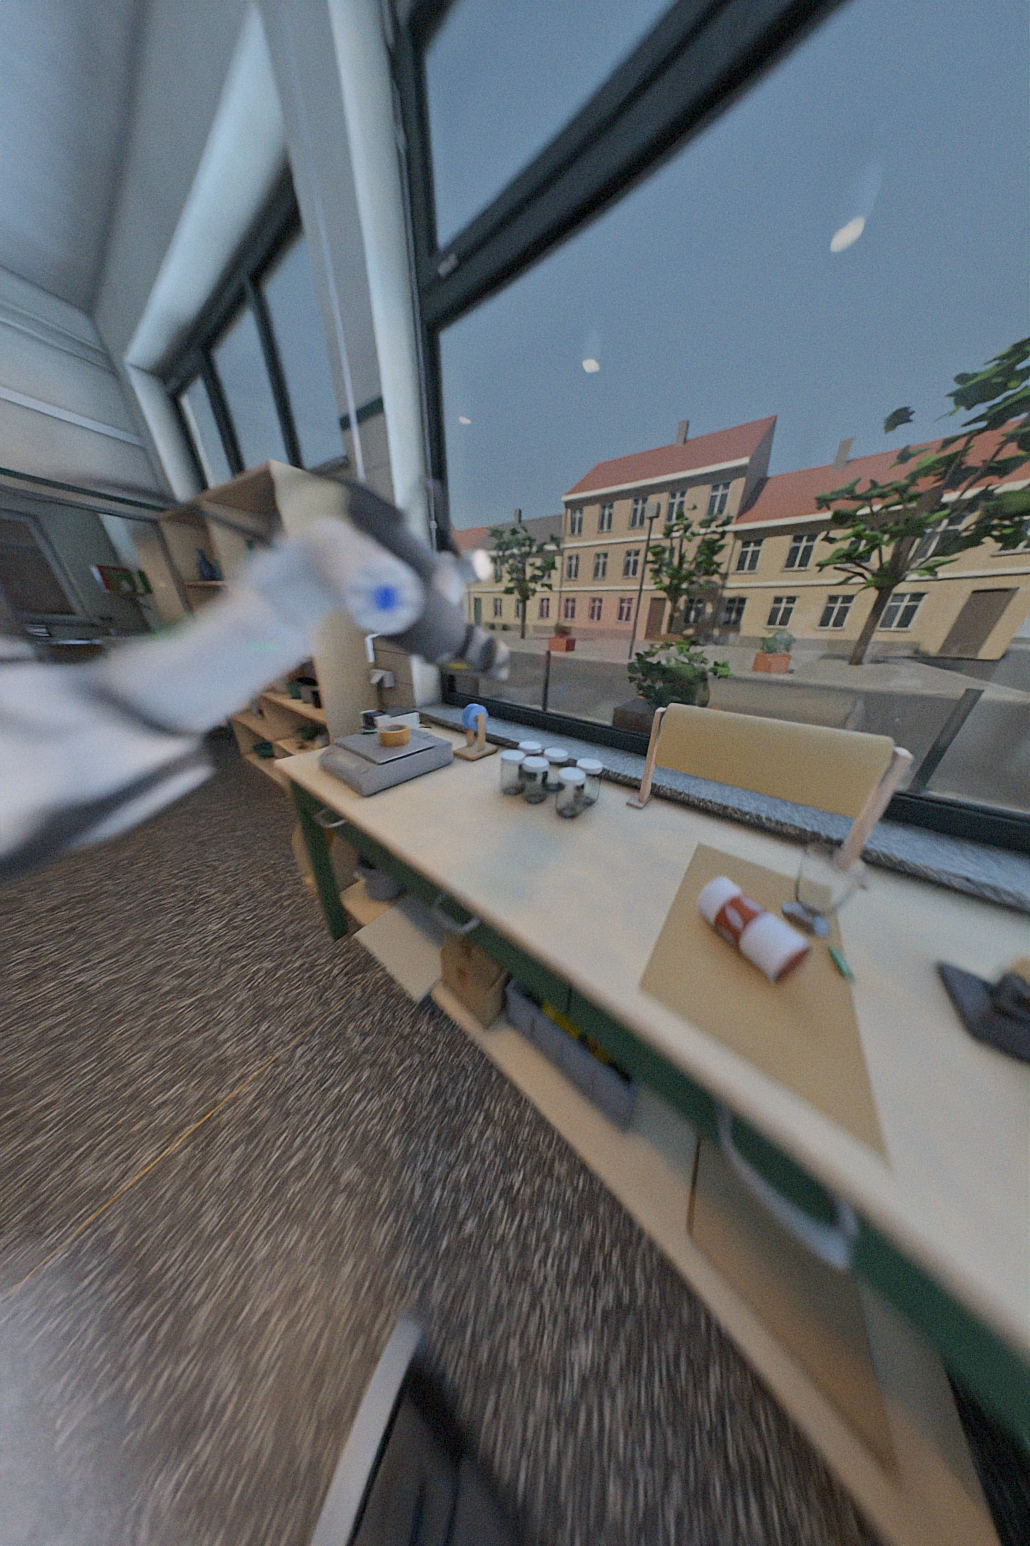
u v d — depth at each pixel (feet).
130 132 5.761
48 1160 3.180
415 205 3.924
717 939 1.944
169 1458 0.211
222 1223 2.837
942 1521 1.933
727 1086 1.349
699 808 3.316
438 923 4.508
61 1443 0.206
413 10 3.508
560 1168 3.073
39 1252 2.812
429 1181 2.988
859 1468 1.974
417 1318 2.278
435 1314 2.516
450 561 1.368
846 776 2.246
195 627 0.891
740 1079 1.369
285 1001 4.233
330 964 4.669
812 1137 1.244
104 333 8.996
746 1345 2.155
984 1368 1.186
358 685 5.999
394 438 4.452
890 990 1.739
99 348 9.127
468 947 3.264
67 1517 0.199
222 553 6.519
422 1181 2.988
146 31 4.913
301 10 3.600
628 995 1.637
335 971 4.583
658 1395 2.357
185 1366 2.429
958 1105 1.368
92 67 5.323
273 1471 2.203
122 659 0.851
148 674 0.847
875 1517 1.909
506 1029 3.452
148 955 4.764
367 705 6.227
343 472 5.137
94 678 0.802
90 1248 2.799
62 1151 3.216
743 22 2.446
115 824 0.798
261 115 4.503
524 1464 2.202
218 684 0.920
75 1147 3.229
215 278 6.409
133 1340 2.510
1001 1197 1.187
